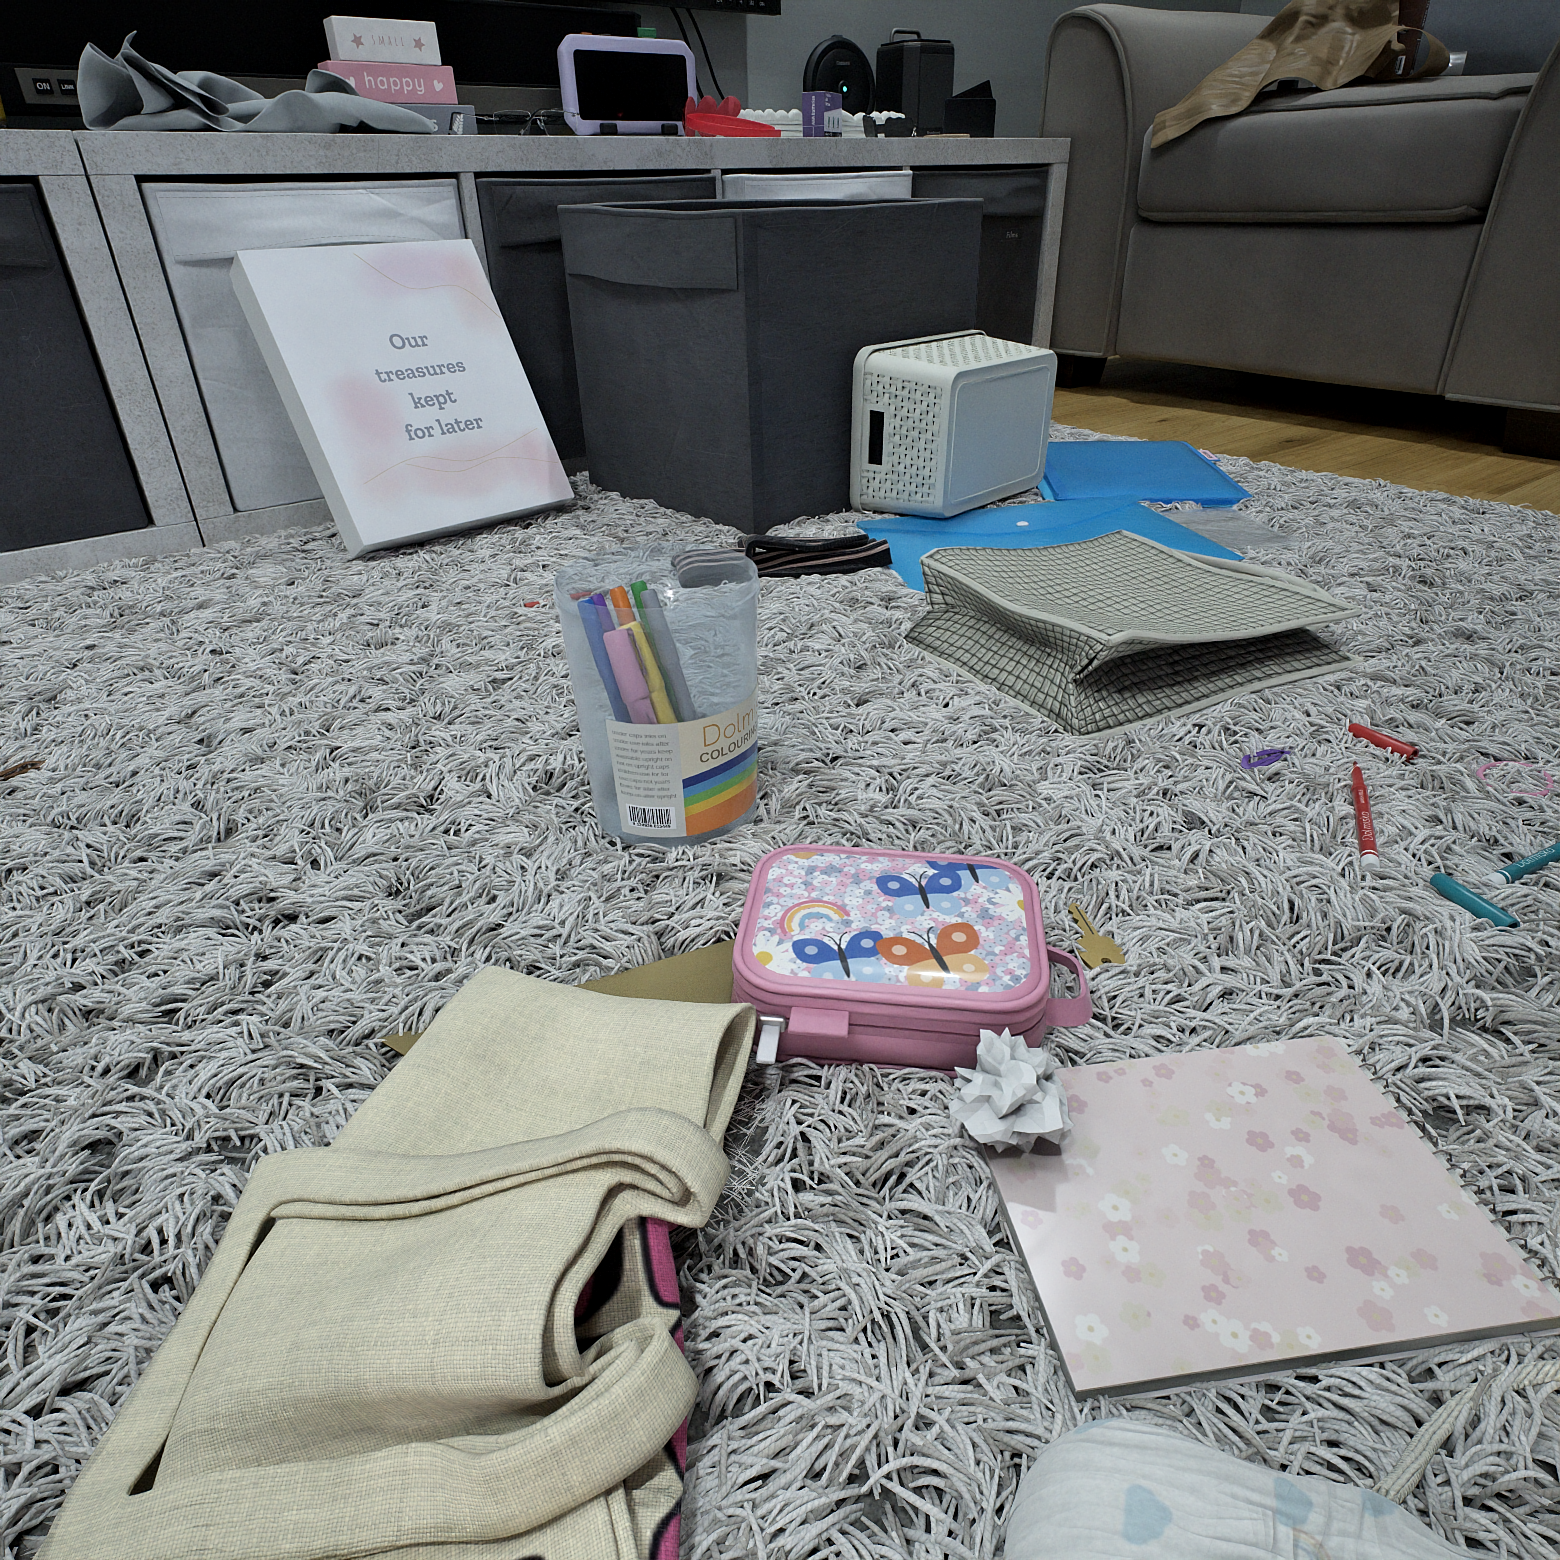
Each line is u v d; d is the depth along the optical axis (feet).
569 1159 1.090
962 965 1.454
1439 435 5.097
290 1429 0.983
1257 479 4.242
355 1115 1.322
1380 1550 0.840
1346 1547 0.840
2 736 2.447
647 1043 1.384
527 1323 0.931
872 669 2.692
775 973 1.448
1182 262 5.565
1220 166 5.181
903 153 5.090
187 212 3.446
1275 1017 1.548
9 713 2.564
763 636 2.871
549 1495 0.915
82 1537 0.951
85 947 1.765
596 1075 1.382
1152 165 5.450
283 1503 0.946
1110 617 2.635
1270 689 2.574
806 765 2.225
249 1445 0.985
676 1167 1.064
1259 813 2.047
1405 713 2.386
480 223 4.025
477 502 3.748
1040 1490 0.899
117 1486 0.986
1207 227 5.427
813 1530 0.971
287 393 3.494
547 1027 1.433
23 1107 1.480
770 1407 1.070
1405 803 2.061
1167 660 2.614
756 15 5.742
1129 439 4.971
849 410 3.852
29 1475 1.050
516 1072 1.386
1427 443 4.957
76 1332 1.163
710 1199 1.080
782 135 5.323
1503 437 5.025
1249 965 1.648
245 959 1.704
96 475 3.581
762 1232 1.240
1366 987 1.593
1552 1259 1.193
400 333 3.660
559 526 3.884
